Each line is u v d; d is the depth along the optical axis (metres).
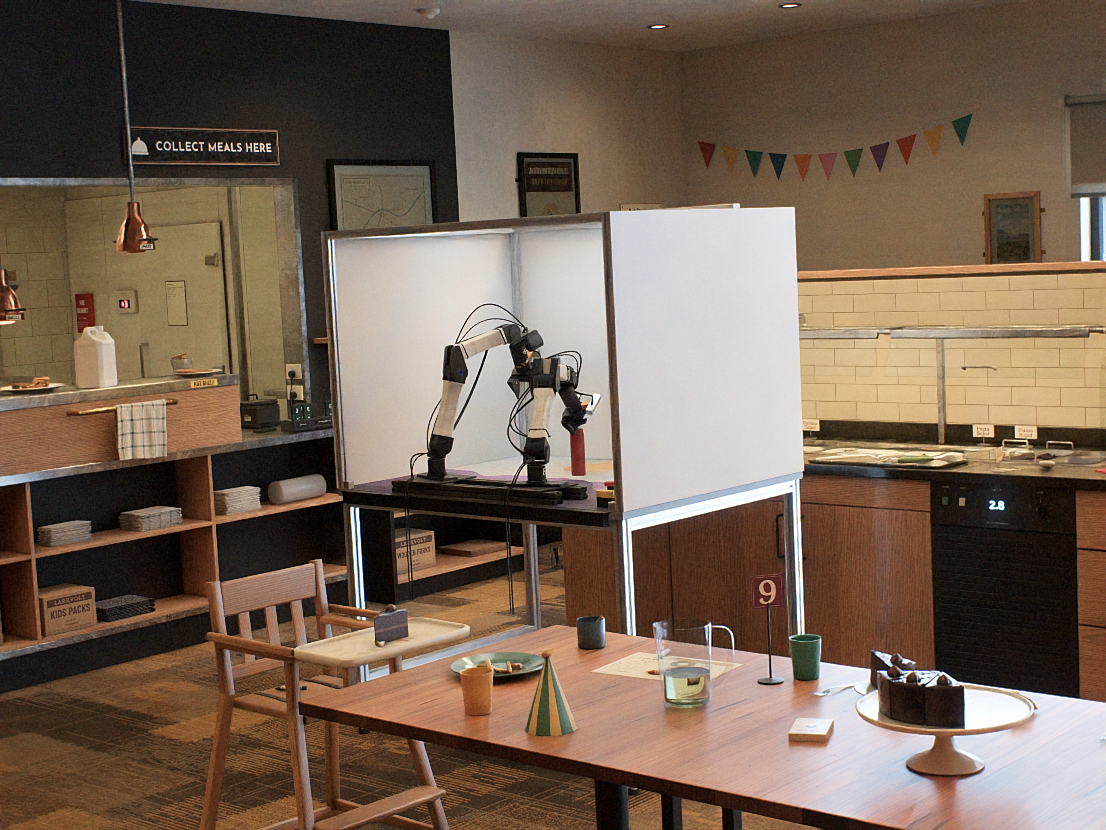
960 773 3.100
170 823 5.345
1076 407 6.449
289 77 8.603
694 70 10.994
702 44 10.703
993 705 3.167
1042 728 3.371
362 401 6.264
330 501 8.437
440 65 9.405
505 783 5.581
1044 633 5.790
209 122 8.236
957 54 9.763
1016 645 5.864
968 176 9.797
